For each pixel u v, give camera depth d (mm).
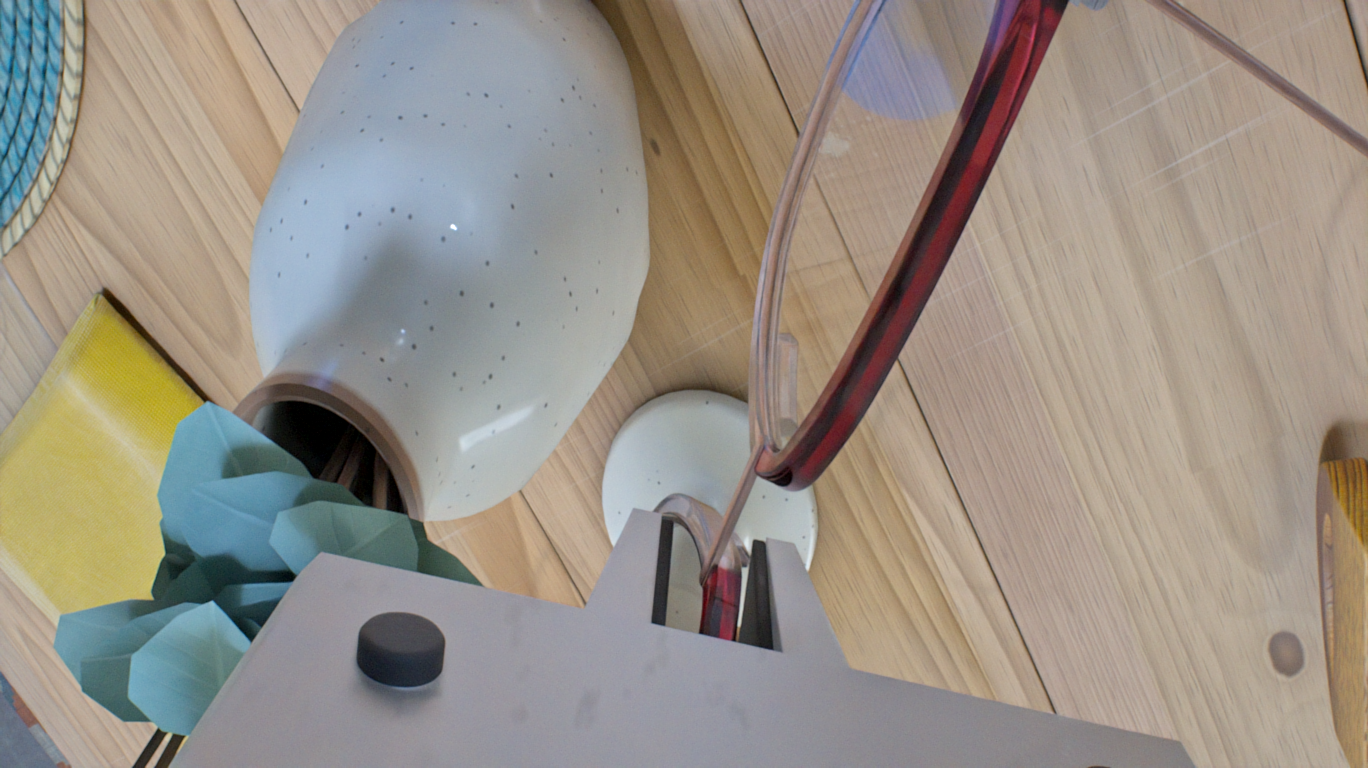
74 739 745
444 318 356
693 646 102
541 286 371
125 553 657
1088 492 519
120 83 537
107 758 745
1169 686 553
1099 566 534
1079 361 494
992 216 476
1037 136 459
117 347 583
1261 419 488
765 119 479
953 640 568
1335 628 469
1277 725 549
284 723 82
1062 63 446
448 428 360
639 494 556
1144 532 522
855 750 93
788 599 169
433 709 87
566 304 379
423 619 93
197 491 284
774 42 466
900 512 544
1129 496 516
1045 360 497
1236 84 436
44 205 570
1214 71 435
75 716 735
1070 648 555
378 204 357
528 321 368
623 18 474
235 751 79
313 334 351
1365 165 437
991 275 487
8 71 540
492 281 361
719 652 102
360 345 347
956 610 560
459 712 87
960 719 101
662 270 518
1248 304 469
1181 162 452
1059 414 506
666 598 169
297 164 373
